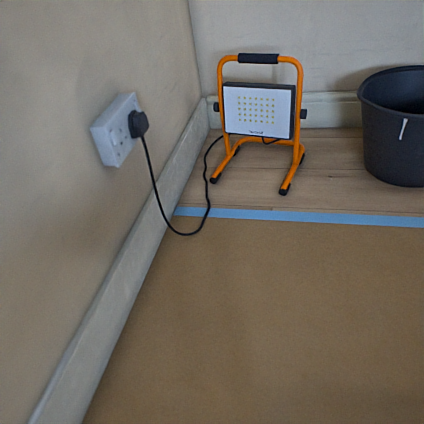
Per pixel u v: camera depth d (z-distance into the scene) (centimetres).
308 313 79.0
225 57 105.4
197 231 101.4
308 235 95.9
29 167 55.2
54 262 61.7
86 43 67.5
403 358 69.4
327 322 76.9
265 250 93.9
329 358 71.2
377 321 75.6
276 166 120.6
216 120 142.5
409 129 91.7
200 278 89.9
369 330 74.4
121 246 83.7
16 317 54.1
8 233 51.9
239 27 120.9
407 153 96.7
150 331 80.7
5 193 51.1
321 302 80.6
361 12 111.0
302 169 117.6
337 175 113.0
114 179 79.3
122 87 80.9
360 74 122.3
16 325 54.1
